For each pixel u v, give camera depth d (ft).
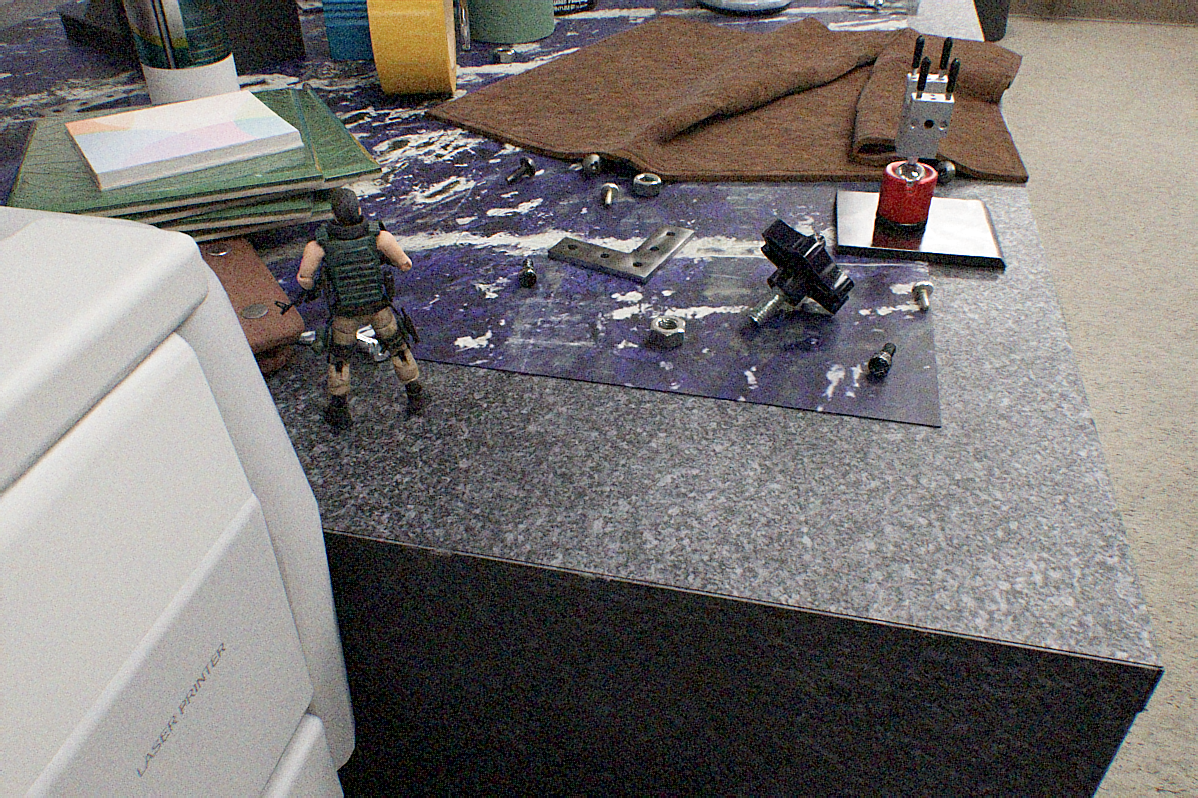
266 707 1.074
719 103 2.168
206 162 1.626
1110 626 1.081
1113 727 1.104
